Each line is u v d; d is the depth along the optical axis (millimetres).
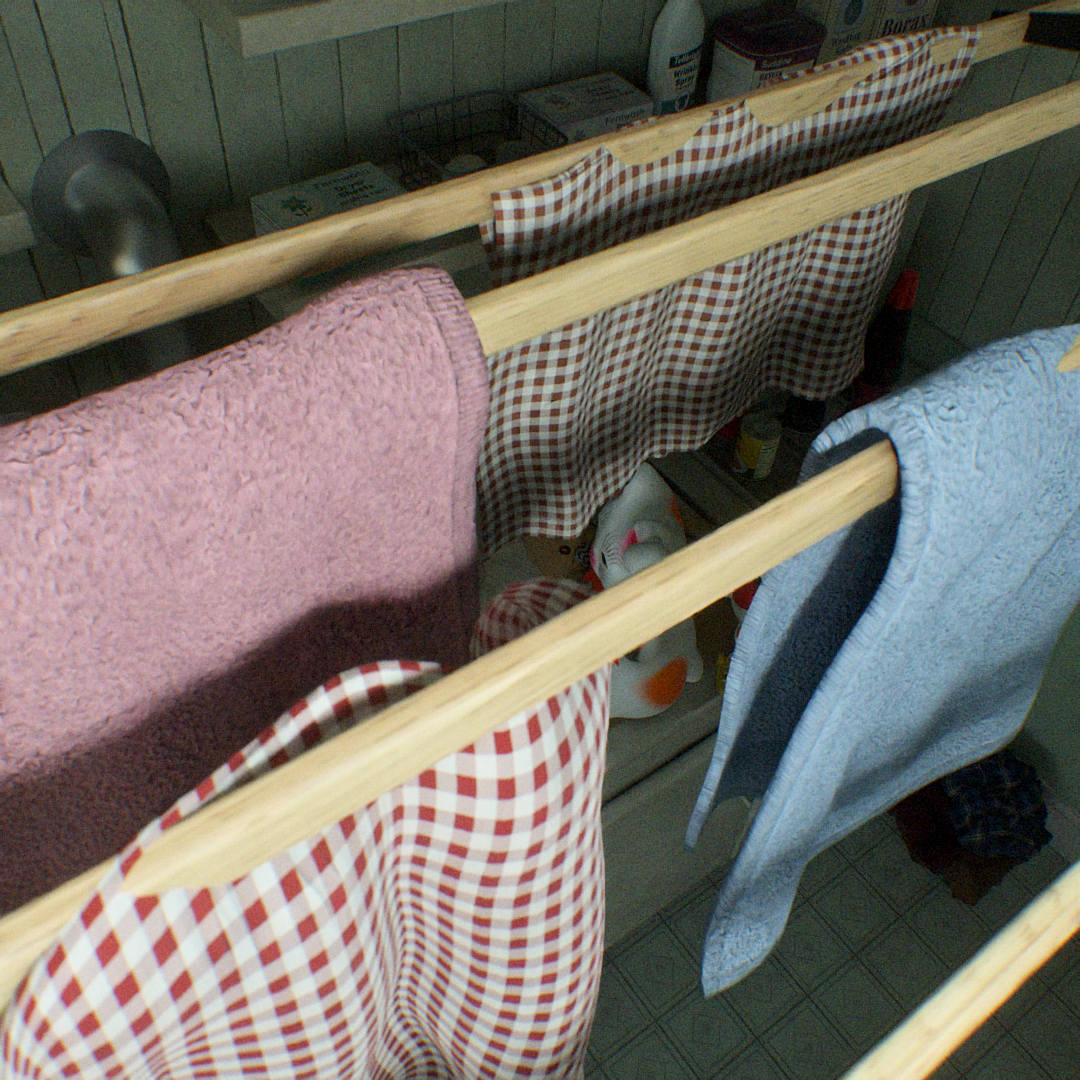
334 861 282
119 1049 246
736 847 2372
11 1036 223
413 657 445
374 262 1369
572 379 637
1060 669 2305
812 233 732
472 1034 385
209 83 1315
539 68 1605
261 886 265
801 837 484
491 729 291
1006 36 716
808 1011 2224
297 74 1377
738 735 547
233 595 353
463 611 451
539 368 628
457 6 1182
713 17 1754
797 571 445
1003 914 2399
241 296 477
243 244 469
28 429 314
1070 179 1844
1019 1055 2192
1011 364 371
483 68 1544
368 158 1523
